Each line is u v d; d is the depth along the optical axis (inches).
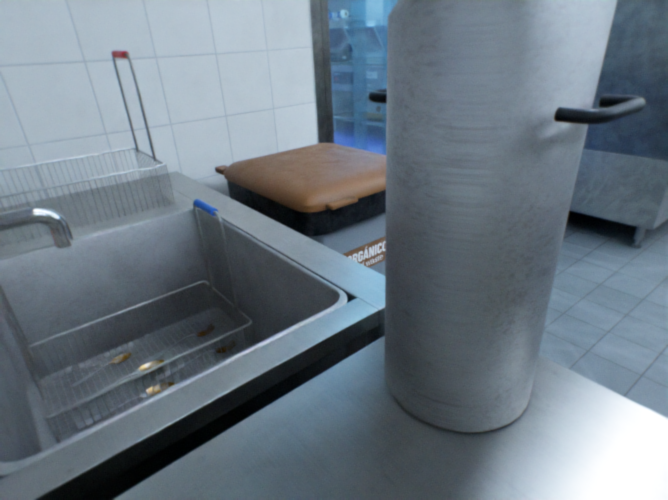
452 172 13.70
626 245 109.11
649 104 95.34
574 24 11.70
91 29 48.82
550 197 14.03
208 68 58.00
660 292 90.16
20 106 47.12
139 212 44.22
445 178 13.91
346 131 249.90
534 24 11.50
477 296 15.35
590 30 12.02
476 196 13.75
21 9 44.80
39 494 17.05
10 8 44.28
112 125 53.05
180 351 43.29
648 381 68.59
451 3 11.94
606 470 16.82
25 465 18.33
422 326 16.90
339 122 275.70
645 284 93.04
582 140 14.07
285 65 64.89
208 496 16.54
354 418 19.46
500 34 11.68
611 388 67.55
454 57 12.33
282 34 63.04
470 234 14.36
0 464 18.36
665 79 92.03
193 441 23.47
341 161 54.28
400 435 18.55
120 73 51.85
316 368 28.00
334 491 16.46
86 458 18.35
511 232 14.19
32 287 37.72
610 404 19.62
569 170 14.06
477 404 17.65
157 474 17.49
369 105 241.03
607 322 82.04
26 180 46.12
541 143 12.99
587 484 16.35
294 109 68.27
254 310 41.84
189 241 45.42
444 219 14.51
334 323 25.85
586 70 12.59
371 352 23.37
